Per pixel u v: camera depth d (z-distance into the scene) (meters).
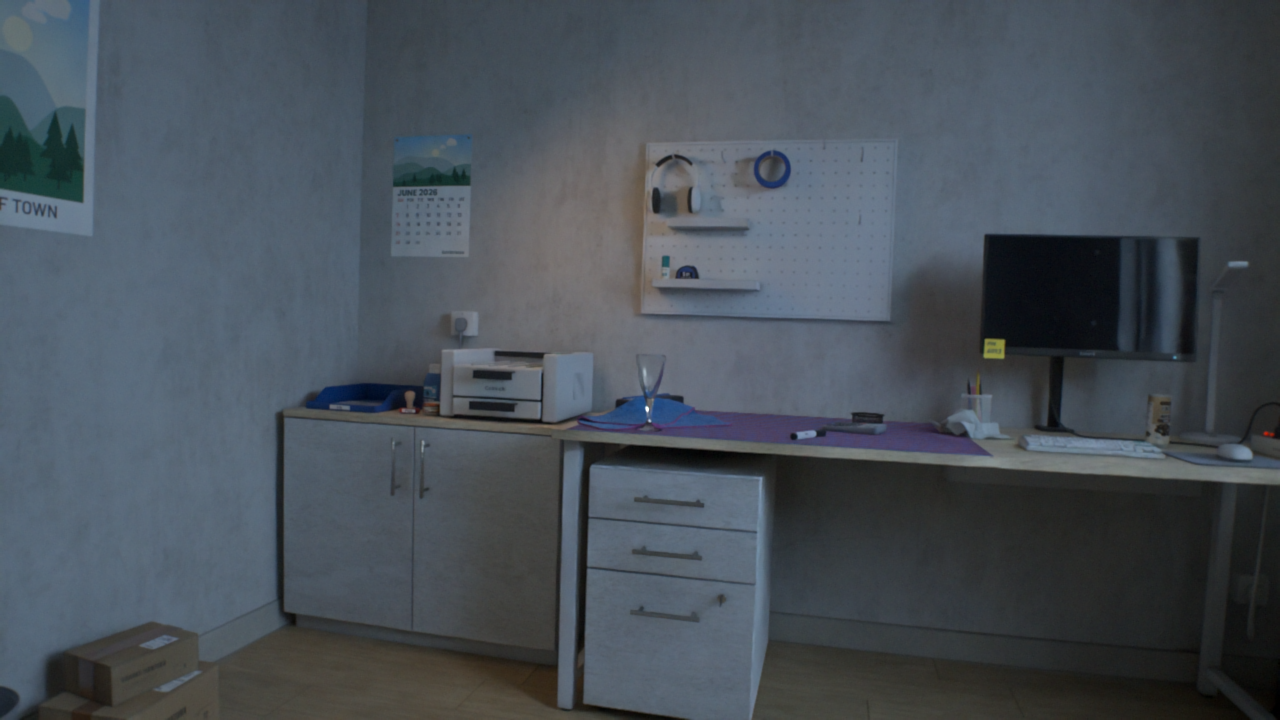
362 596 2.361
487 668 2.238
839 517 2.465
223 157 2.158
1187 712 2.048
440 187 2.737
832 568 2.476
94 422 1.799
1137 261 2.017
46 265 1.663
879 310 2.389
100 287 1.799
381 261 2.804
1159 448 1.915
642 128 2.564
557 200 2.641
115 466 1.860
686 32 2.518
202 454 2.135
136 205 1.885
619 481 1.931
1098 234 2.259
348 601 2.374
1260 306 2.164
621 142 2.583
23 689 1.636
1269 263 2.154
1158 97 2.205
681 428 2.016
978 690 2.182
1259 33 2.134
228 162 2.177
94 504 1.806
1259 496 2.182
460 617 2.287
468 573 2.275
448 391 2.321
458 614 2.288
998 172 2.317
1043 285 2.070
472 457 2.257
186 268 2.051
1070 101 2.262
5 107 1.548
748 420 2.255
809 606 2.497
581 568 2.434
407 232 2.773
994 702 2.108
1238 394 2.186
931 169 2.361
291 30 2.399
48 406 1.682
